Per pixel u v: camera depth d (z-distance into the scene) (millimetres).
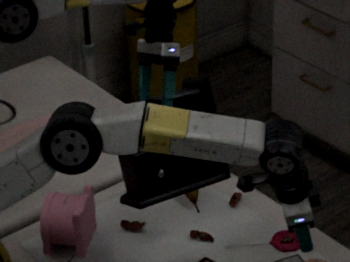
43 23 3990
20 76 3112
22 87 3055
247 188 1783
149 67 2275
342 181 3820
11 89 3047
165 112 1692
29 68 3153
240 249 2380
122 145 1683
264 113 4246
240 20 4698
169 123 1678
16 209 2542
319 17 3629
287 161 1676
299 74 3836
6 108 2961
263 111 4259
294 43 3792
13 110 2977
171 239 2420
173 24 2200
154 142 1687
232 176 2631
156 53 2186
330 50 3647
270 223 2458
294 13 3730
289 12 3750
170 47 2176
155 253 2378
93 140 1670
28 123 2859
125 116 1670
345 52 3589
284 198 1767
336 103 3728
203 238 2404
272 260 2342
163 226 2463
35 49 4018
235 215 2490
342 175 3853
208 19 4563
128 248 2397
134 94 4196
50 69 3143
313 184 1802
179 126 1677
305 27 3710
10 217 2516
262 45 4677
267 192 3778
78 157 1680
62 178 2649
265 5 4583
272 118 4211
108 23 4201
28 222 2526
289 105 3954
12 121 2894
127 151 1687
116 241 2421
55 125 1664
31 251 2401
